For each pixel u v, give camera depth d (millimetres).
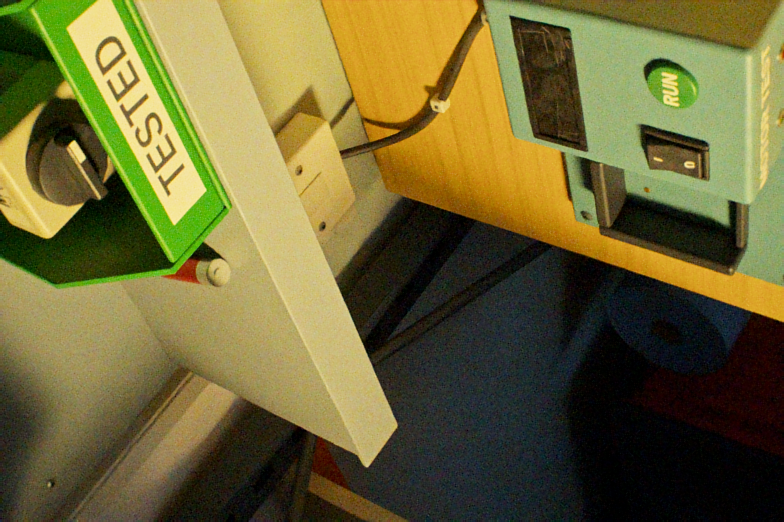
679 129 514
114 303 667
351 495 800
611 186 651
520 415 1312
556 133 571
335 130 828
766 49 467
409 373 1044
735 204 627
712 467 1259
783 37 487
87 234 487
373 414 623
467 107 734
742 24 466
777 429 1193
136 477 754
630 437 1323
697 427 1242
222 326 611
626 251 750
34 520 660
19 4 353
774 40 475
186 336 665
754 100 475
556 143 575
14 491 639
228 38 431
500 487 1333
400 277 882
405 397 1052
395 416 1047
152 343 707
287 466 825
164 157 434
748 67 460
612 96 525
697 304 1115
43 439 648
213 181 465
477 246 1081
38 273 477
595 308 1415
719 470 1255
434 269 923
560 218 767
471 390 1173
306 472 795
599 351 1480
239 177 464
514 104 575
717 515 1344
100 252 476
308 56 773
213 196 466
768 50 471
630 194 679
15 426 625
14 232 502
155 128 425
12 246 495
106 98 399
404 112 782
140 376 707
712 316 1116
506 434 1294
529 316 1242
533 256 889
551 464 1462
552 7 507
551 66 534
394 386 1027
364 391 606
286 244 506
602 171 635
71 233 490
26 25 458
